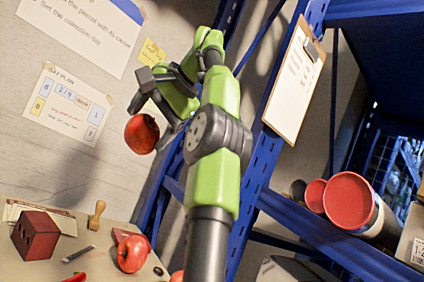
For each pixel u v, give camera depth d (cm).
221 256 22.5
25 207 62.3
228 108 29.1
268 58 126.8
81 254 56.9
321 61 68.5
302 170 129.1
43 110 72.5
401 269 47.6
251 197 64.6
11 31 65.1
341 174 53.1
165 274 68.3
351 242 54.7
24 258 47.0
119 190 91.6
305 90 66.3
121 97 85.6
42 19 68.4
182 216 112.2
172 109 45.2
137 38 85.0
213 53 38.4
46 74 71.3
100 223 75.8
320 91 135.5
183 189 83.1
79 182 82.6
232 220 25.0
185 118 45.5
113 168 88.7
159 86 44.8
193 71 43.6
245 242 76.7
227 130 26.4
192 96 45.1
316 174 123.3
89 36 76.0
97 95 80.6
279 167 139.2
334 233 57.7
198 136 27.0
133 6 82.1
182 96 44.1
